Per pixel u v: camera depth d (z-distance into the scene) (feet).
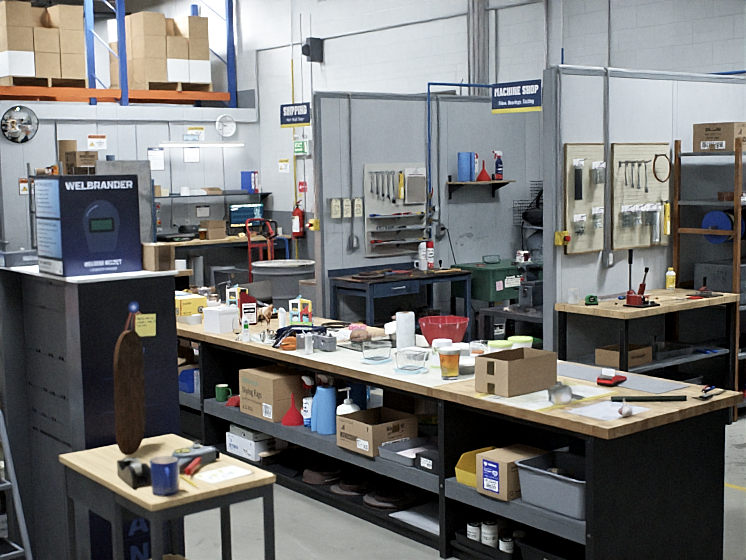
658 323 24.824
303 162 45.519
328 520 17.819
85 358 11.606
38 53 43.150
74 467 10.933
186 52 47.285
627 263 23.947
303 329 19.652
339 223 29.341
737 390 23.864
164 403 12.249
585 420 13.663
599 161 22.723
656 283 24.667
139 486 10.046
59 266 11.747
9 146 41.027
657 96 24.189
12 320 13.590
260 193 47.043
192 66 47.506
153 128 44.754
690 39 29.980
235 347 20.304
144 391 11.568
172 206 45.487
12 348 13.616
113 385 11.836
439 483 15.939
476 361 15.419
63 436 12.921
